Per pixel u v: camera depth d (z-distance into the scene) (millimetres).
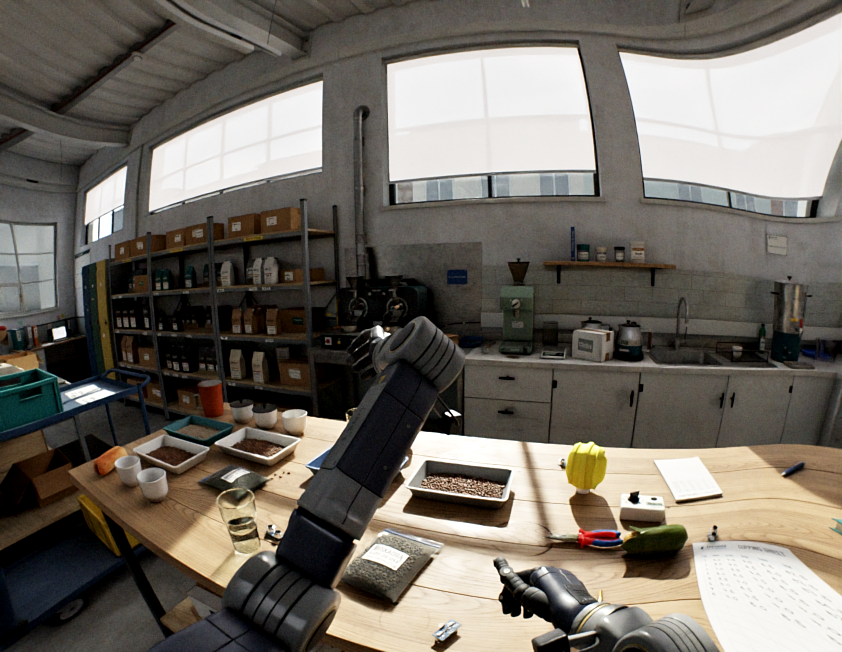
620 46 2134
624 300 2496
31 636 1112
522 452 1088
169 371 3548
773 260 1990
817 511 570
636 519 709
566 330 2671
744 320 2172
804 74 1779
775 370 1643
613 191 2400
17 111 2779
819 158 1810
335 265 3186
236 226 3018
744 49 1817
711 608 409
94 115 3304
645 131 2281
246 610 270
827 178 1831
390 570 608
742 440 1802
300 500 332
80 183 4663
